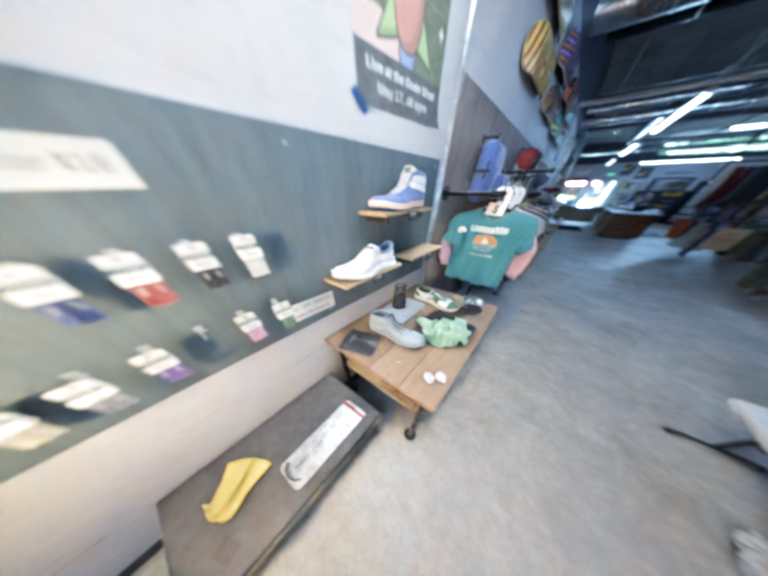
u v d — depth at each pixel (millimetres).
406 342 849
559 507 871
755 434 847
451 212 1294
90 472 471
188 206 369
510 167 1814
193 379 530
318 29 404
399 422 1188
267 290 570
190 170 350
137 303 379
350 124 544
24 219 261
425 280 1534
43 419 358
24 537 435
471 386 1405
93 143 271
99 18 247
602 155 9495
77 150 265
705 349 1733
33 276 269
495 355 1668
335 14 413
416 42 574
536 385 1413
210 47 318
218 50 325
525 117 1544
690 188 8586
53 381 346
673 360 1621
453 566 734
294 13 369
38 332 310
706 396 1339
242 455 753
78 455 438
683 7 1480
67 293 293
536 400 1312
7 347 296
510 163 1756
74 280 313
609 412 1242
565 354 1679
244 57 349
